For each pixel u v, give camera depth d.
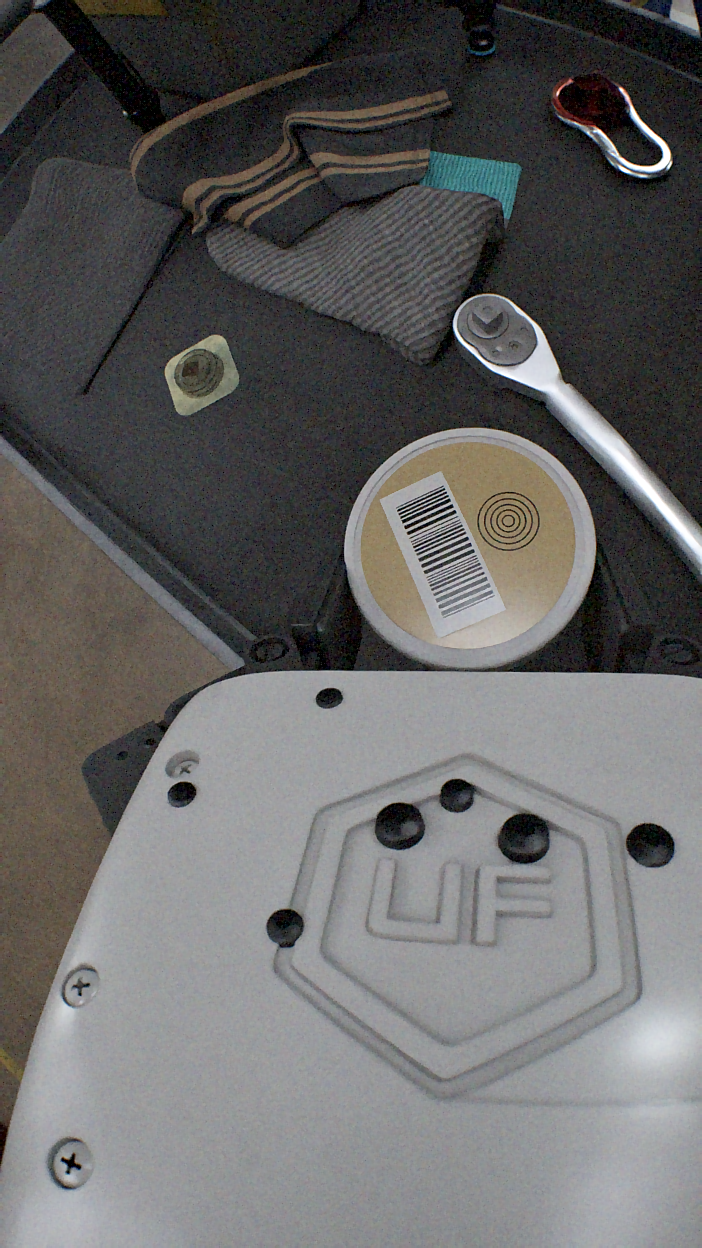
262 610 0.276
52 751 1.389
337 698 0.086
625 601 0.115
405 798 0.069
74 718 1.368
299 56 0.266
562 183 0.236
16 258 0.335
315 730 0.082
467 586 0.139
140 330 0.304
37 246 0.329
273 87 0.266
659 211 0.222
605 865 0.056
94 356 0.309
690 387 0.220
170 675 1.287
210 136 0.269
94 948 0.058
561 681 0.082
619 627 0.113
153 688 1.300
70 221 0.319
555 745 0.072
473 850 0.062
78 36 0.217
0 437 0.296
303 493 0.272
